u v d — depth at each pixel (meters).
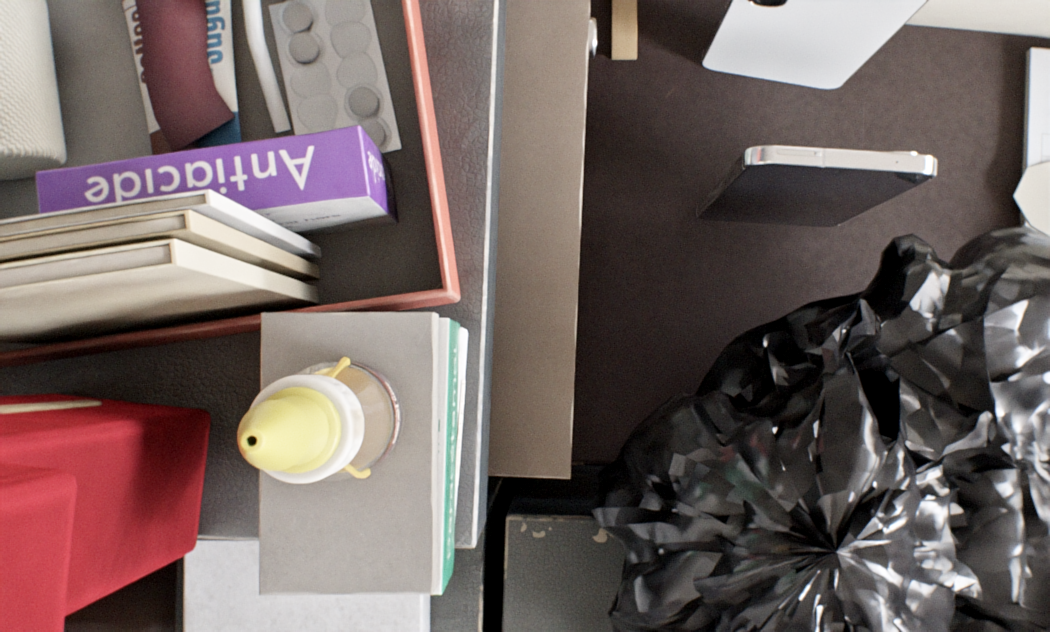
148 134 0.376
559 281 0.438
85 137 0.376
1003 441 0.452
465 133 0.378
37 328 0.321
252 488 0.373
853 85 0.586
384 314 0.295
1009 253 0.475
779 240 0.582
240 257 0.294
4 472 0.177
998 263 0.472
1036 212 0.575
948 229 0.583
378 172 0.336
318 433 0.221
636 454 0.422
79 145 0.376
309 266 0.359
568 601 0.515
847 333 0.410
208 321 0.373
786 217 0.555
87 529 0.277
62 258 0.234
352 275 0.374
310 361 0.295
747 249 0.582
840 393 0.388
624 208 0.583
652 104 0.586
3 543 0.163
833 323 0.409
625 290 0.581
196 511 0.366
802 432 0.382
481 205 0.377
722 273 0.582
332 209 0.329
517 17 0.443
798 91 0.586
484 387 0.385
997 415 0.454
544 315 0.438
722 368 0.514
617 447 0.578
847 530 0.365
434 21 0.380
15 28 0.348
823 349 0.400
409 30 0.343
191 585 0.486
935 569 0.392
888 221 0.583
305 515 0.293
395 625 0.485
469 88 0.379
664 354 0.580
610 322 0.581
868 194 0.475
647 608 0.401
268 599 0.486
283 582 0.292
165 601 0.576
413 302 0.348
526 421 0.436
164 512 0.335
